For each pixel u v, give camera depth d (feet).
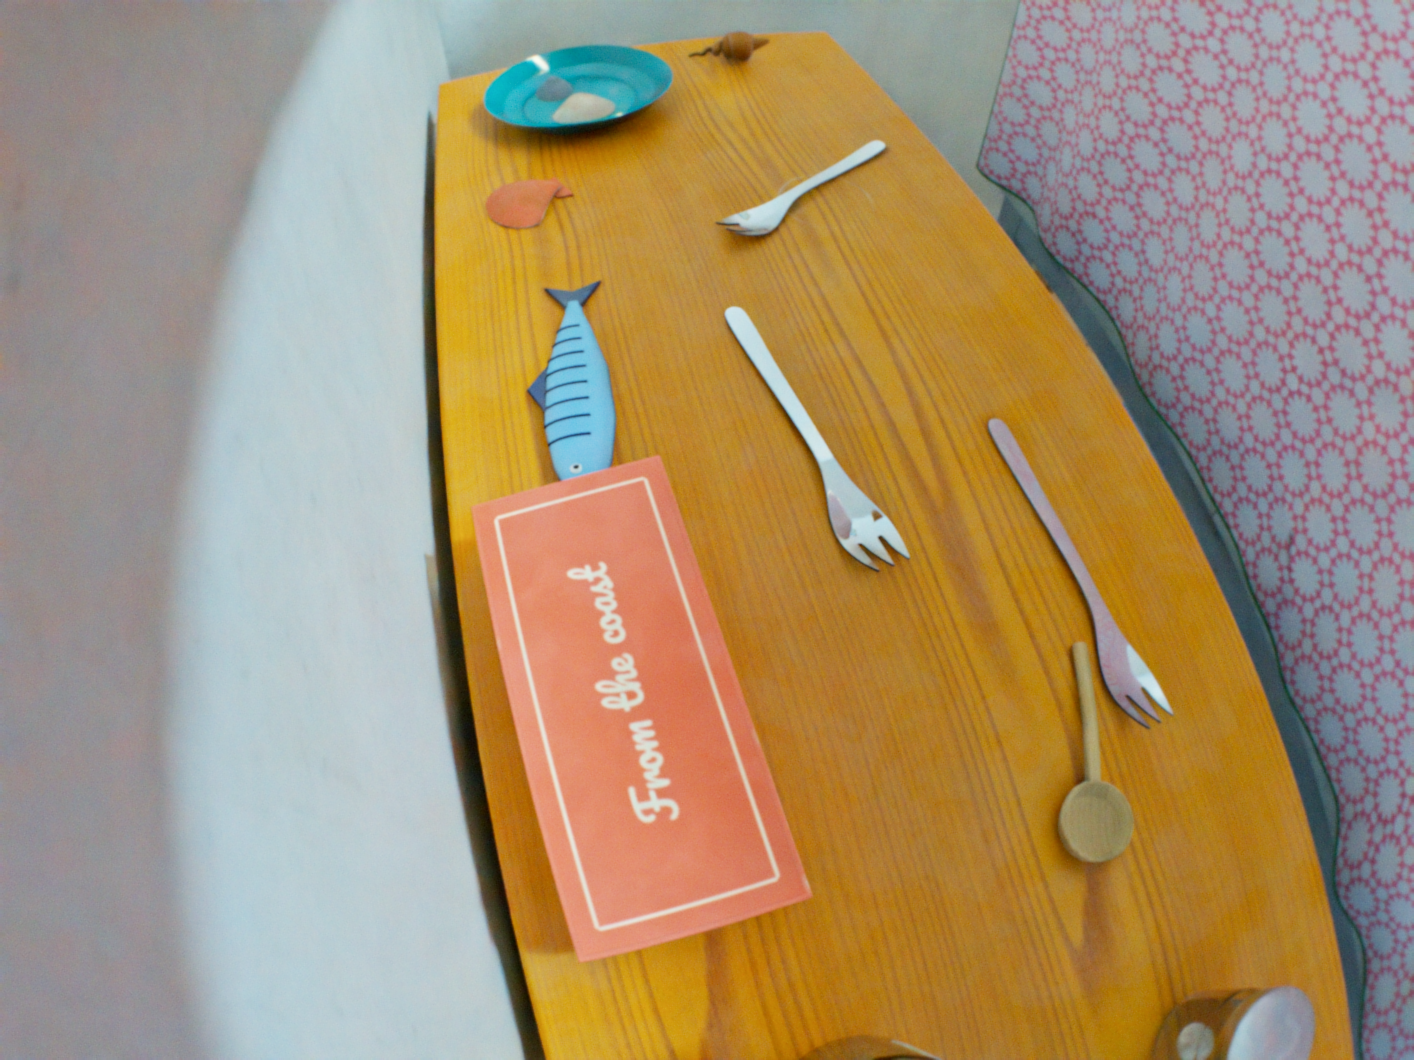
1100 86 1.673
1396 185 0.840
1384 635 1.144
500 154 1.917
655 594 1.081
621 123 1.915
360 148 1.253
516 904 1.043
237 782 0.500
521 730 0.991
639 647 1.044
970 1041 0.921
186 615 0.485
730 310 1.563
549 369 1.471
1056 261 2.200
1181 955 0.947
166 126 0.486
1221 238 1.439
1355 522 1.230
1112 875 1.029
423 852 0.903
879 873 1.059
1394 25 0.641
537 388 1.455
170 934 0.344
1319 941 0.909
